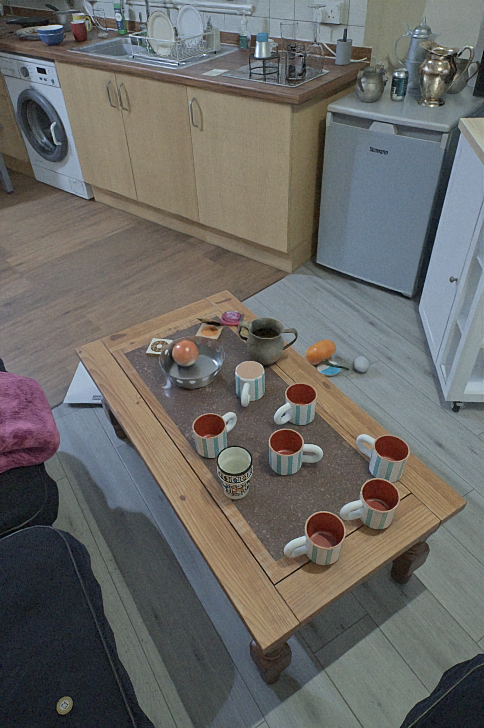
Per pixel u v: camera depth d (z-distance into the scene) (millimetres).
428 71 2075
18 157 3777
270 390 1549
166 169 2879
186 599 1516
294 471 1313
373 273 2577
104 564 1605
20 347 2409
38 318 2573
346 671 1363
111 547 1647
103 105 2912
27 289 2771
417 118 2067
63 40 3125
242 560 1160
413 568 1431
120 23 3168
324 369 2204
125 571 1586
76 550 1233
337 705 1307
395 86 2200
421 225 2288
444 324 2009
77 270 2898
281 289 2688
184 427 1453
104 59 2719
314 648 1407
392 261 2474
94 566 1602
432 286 2206
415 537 1187
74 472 1869
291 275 2783
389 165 2221
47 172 3674
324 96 2367
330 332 2411
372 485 1218
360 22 2408
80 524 1711
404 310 2516
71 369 2283
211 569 1160
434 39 2185
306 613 1071
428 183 2166
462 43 2353
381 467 1266
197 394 1548
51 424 1468
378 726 1272
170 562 1602
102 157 3173
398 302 2567
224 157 2571
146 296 2684
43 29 3022
